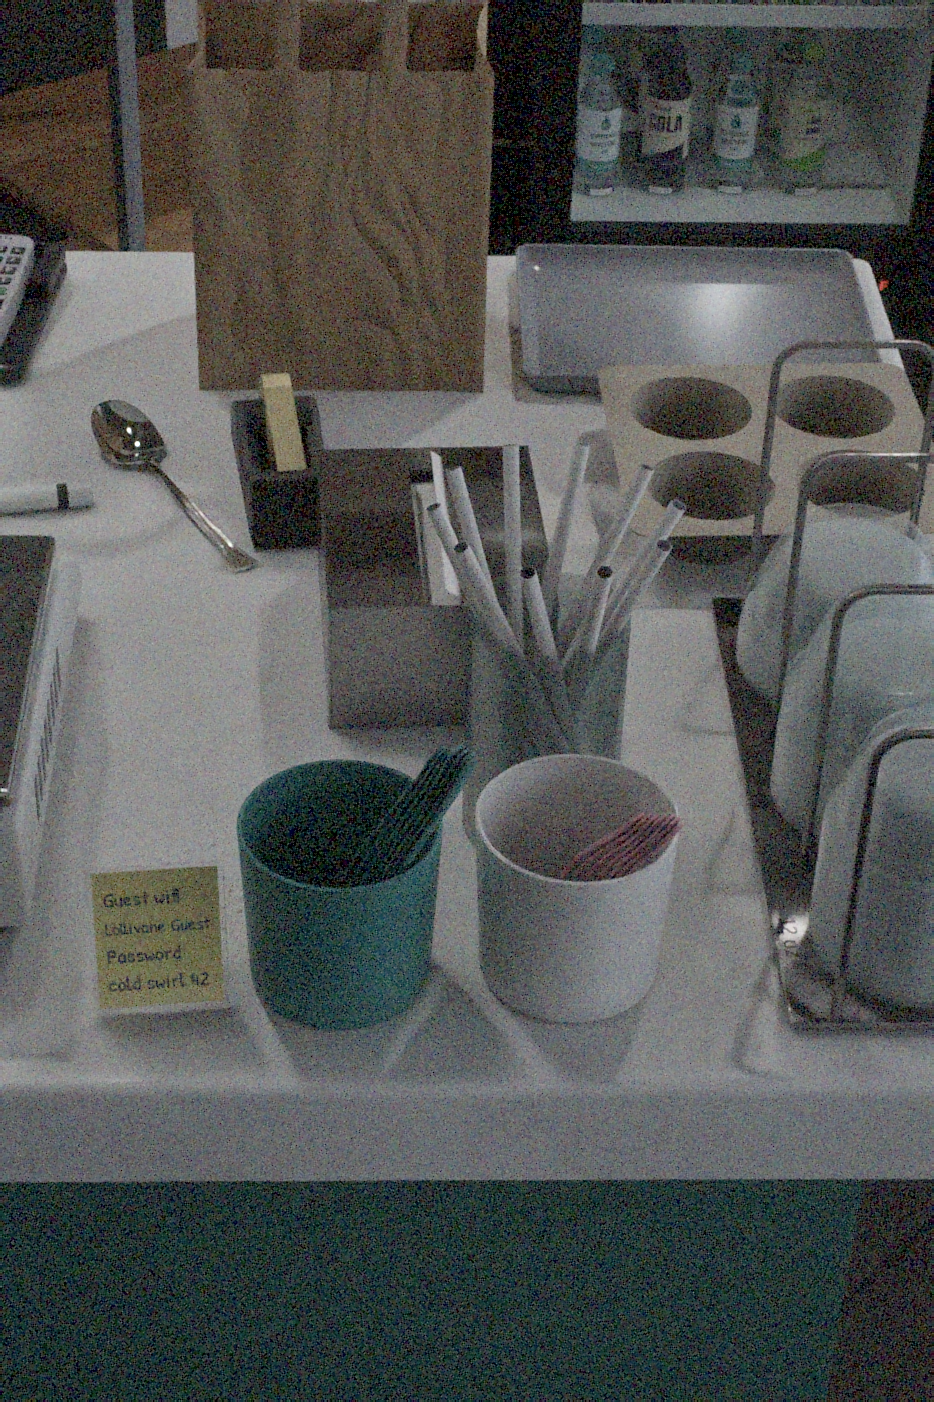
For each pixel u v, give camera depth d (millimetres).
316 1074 1347
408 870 1317
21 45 4176
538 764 1395
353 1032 1372
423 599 1539
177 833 1499
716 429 1862
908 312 3873
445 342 1890
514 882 1328
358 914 1316
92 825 1503
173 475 1810
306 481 1711
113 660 1633
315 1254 1578
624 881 1318
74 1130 1351
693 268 2067
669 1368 1653
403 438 1858
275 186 1813
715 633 1674
